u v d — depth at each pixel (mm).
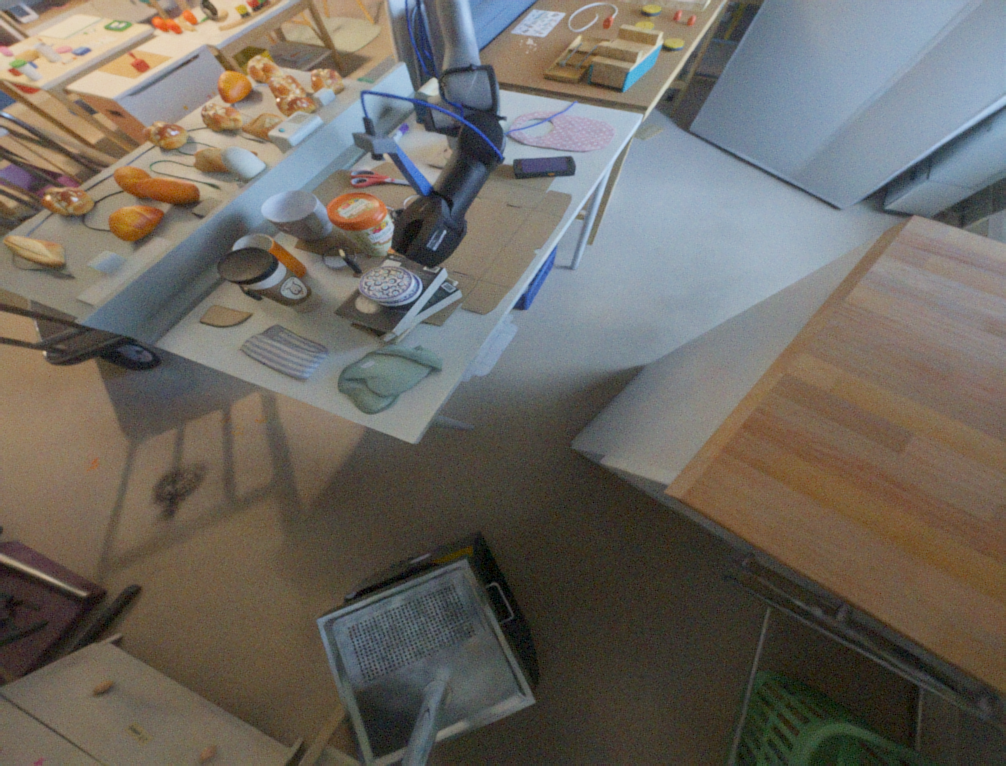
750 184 1692
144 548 1113
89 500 1181
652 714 906
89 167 1249
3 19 1995
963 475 298
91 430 1285
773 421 323
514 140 788
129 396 1337
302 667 972
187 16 1679
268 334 587
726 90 1595
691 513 489
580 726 901
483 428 1236
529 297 1328
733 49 2189
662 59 904
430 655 748
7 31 2008
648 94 843
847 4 1170
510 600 957
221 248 666
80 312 630
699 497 298
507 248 653
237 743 835
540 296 1463
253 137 827
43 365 1408
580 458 1181
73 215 737
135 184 717
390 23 901
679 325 1382
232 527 1130
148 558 1100
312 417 1276
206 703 914
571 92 857
